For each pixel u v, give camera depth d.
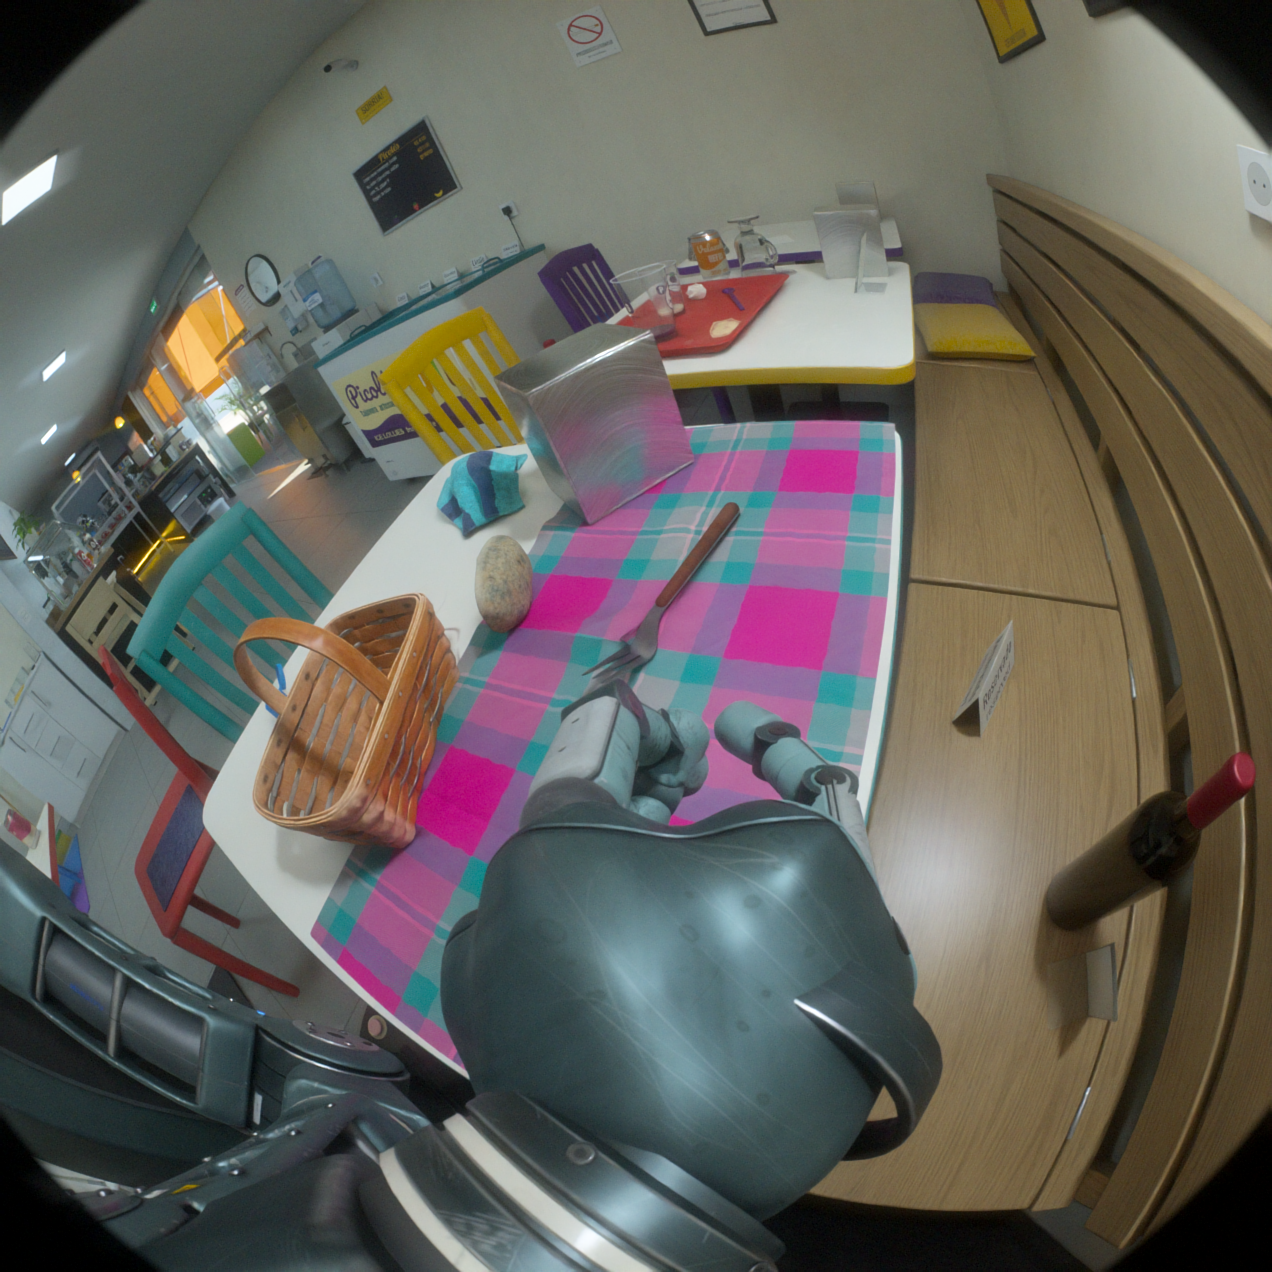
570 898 0.068
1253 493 0.204
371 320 2.427
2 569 1.415
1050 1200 0.125
